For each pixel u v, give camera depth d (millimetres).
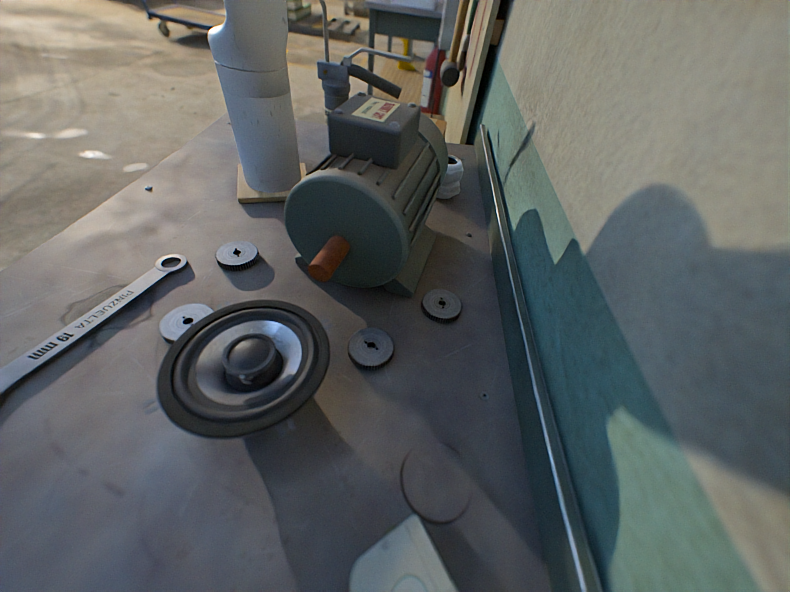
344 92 799
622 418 231
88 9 4563
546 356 346
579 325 294
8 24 3734
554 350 331
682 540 185
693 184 203
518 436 335
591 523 252
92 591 243
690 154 209
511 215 522
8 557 253
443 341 406
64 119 2577
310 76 3989
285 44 473
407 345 397
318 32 5260
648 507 205
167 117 2818
